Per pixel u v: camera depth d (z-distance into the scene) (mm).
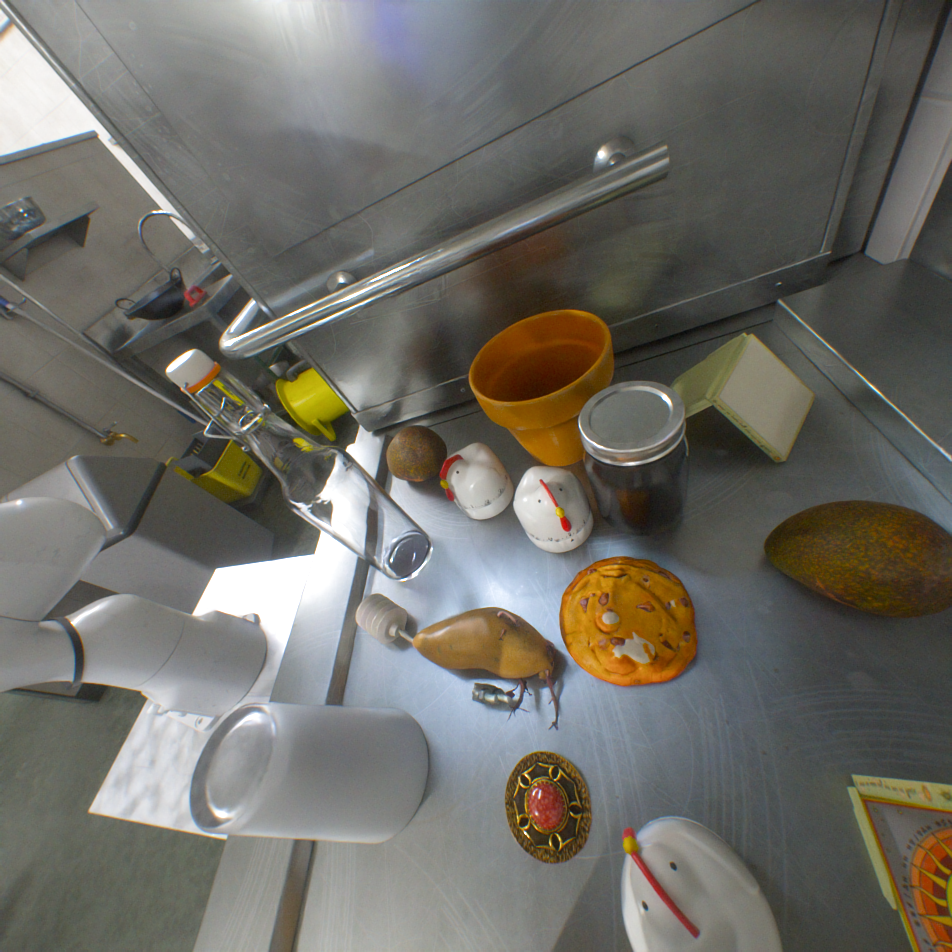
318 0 283
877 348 344
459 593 390
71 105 3494
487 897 247
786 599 282
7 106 3499
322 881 287
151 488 1438
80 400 1947
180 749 600
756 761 238
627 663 280
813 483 324
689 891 168
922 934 181
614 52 303
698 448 386
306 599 446
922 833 198
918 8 316
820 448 339
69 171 2159
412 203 384
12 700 1989
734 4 285
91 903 1199
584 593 326
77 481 1256
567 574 358
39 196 1996
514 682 319
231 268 432
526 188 374
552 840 250
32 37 298
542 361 441
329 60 306
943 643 238
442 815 283
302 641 411
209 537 1587
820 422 354
